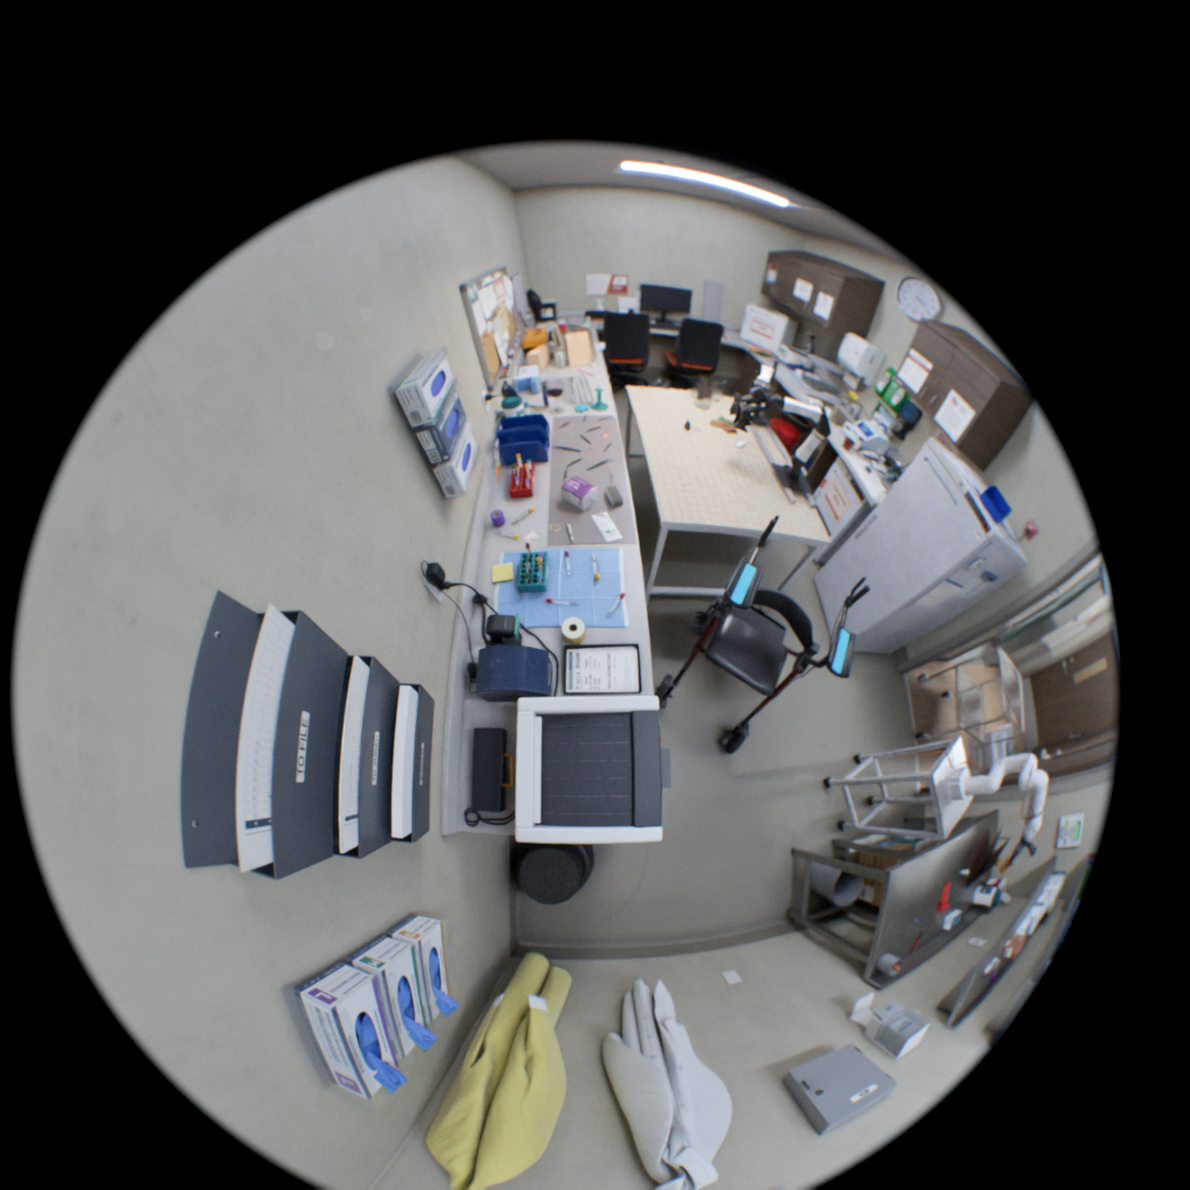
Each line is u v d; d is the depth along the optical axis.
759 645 1.369
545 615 1.128
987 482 0.510
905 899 0.715
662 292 1.569
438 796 0.892
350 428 0.421
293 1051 0.172
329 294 0.177
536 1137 0.273
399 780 0.546
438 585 0.886
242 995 0.158
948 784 0.783
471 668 1.087
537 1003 0.732
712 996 0.964
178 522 0.160
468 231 0.383
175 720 0.191
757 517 1.242
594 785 0.804
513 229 0.777
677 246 0.982
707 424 1.438
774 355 1.757
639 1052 0.626
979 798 0.869
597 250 1.185
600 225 0.837
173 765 0.182
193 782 0.206
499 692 0.943
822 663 1.006
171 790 0.174
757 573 0.995
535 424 1.343
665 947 1.504
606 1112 0.408
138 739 0.137
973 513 0.517
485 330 0.927
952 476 0.556
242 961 0.190
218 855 0.218
